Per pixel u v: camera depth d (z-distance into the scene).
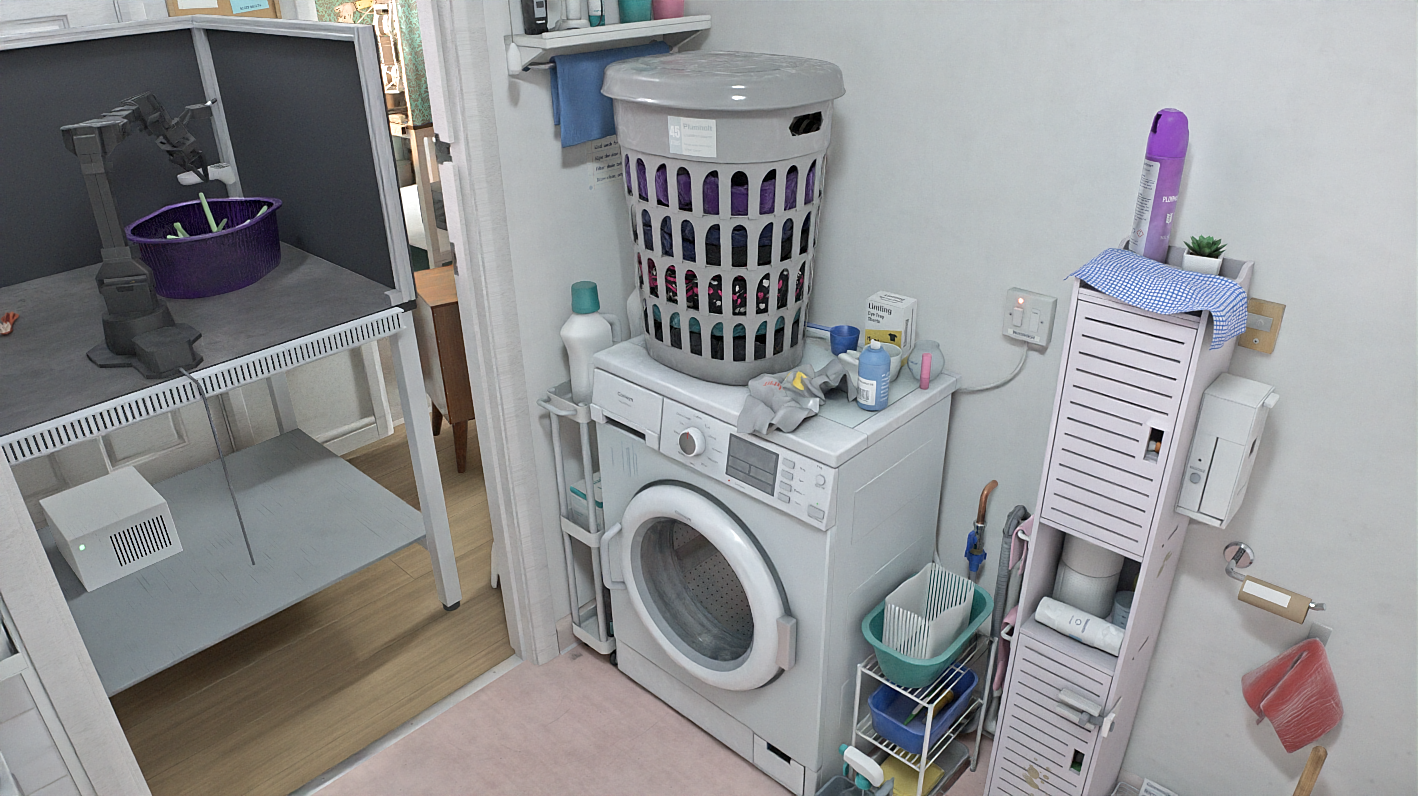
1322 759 1.440
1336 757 1.520
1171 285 1.265
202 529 2.405
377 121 1.890
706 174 1.512
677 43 1.942
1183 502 1.408
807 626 1.668
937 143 1.655
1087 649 1.570
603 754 2.023
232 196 2.566
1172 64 1.341
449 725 2.103
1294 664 1.481
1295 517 1.440
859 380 1.603
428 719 2.117
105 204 1.740
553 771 1.982
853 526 1.601
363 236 2.158
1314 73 1.219
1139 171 1.429
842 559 1.611
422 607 2.477
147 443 2.732
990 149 1.589
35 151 2.204
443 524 2.351
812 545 1.584
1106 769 1.705
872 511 1.636
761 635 1.698
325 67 2.008
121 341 1.804
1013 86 1.521
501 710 2.143
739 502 1.680
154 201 2.444
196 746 2.046
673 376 1.751
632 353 1.848
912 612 1.785
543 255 1.913
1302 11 1.203
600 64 1.774
